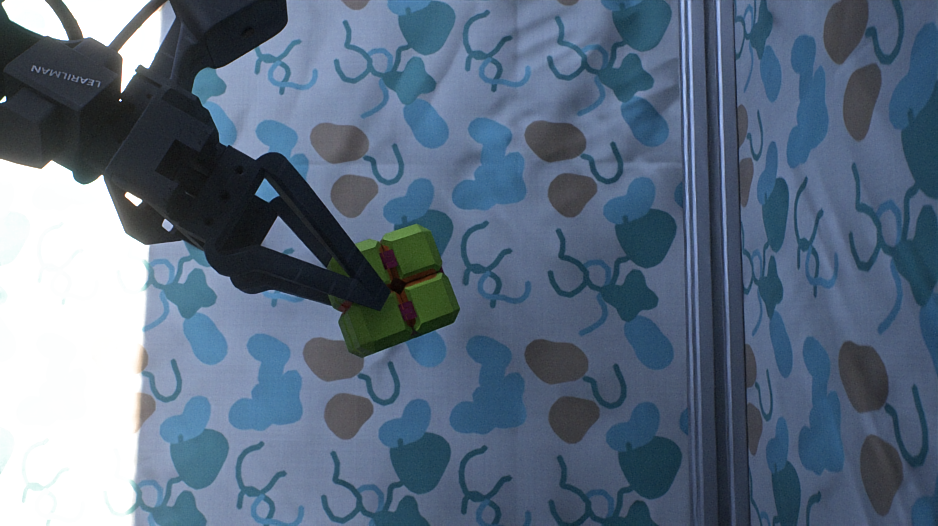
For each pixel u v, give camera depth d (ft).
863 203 0.989
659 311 1.599
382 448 1.605
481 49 1.689
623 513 1.558
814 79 1.150
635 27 1.672
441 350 1.620
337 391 1.624
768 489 1.351
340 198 1.672
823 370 1.115
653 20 1.671
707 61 1.577
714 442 1.469
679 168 1.631
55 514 1.634
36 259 1.702
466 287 1.632
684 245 1.601
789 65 1.253
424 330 1.091
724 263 1.510
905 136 0.884
